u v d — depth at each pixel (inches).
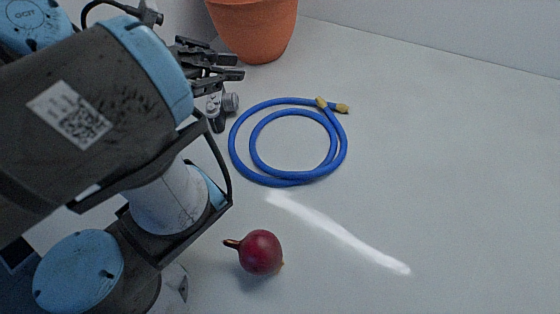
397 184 21.89
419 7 29.77
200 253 19.88
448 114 25.78
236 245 17.80
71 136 5.35
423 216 20.18
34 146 5.04
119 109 5.76
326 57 32.50
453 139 24.04
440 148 23.60
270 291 18.02
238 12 25.76
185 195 11.36
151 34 6.11
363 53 32.39
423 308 16.78
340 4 34.48
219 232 20.71
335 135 24.58
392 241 19.30
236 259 19.42
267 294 17.93
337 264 18.68
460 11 27.95
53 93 5.17
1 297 50.09
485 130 24.34
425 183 21.75
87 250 12.12
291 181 22.14
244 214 21.42
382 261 18.57
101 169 6.17
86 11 13.71
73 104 5.29
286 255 19.31
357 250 19.12
